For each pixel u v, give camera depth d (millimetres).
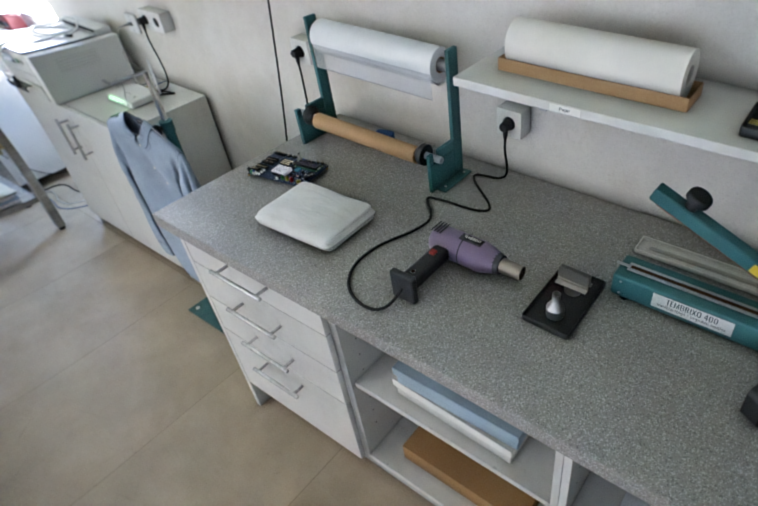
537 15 1330
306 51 1800
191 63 2338
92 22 2478
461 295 1228
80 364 2268
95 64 2413
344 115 1926
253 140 2393
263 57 2032
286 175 1611
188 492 1841
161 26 2218
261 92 2161
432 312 1191
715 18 1116
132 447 1973
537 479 1308
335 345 1438
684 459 923
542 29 1173
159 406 2104
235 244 1389
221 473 1891
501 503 1557
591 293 1220
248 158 2504
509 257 1325
